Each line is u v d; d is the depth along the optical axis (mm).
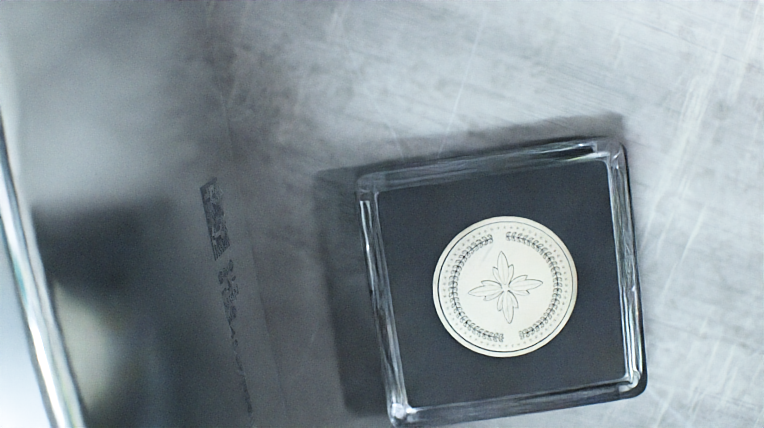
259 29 156
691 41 154
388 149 159
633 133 157
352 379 166
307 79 158
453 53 156
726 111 156
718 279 161
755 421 166
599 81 156
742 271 161
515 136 158
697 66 155
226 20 156
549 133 158
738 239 160
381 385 166
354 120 159
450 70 156
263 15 156
